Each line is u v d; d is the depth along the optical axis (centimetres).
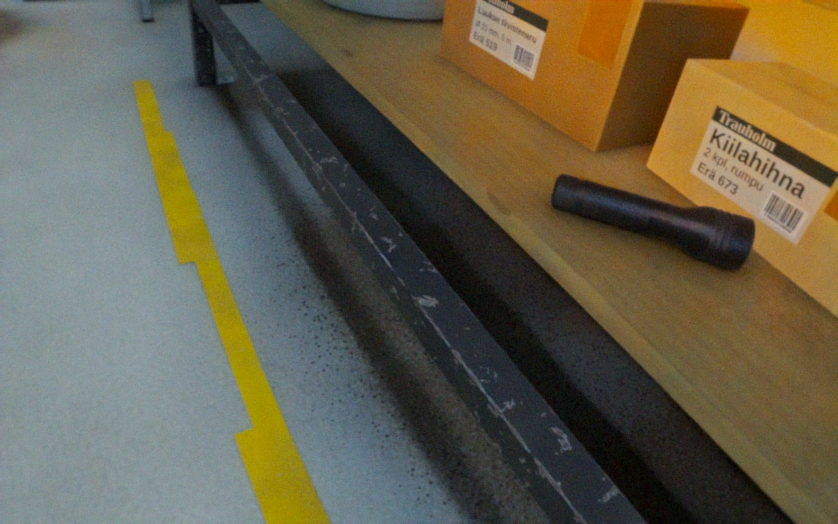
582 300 38.3
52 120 88.4
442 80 64.3
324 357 56.6
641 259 40.6
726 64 47.2
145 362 52.3
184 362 53.2
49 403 46.6
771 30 62.5
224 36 74.8
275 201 77.5
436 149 51.1
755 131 41.7
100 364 51.1
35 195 71.0
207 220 71.9
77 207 70.2
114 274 61.3
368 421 51.2
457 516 44.7
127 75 107.0
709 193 47.3
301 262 67.9
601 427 54.1
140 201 73.2
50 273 59.7
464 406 54.2
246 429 48.4
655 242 42.8
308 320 60.4
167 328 56.3
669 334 34.3
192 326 57.1
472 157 49.6
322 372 55.0
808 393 31.5
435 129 53.2
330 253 70.1
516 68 60.2
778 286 40.5
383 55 68.9
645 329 34.4
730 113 43.5
